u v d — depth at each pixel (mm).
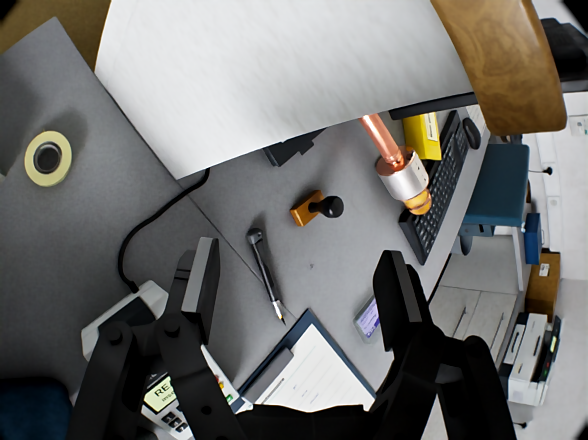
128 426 77
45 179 245
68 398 248
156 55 192
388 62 107
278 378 441
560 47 206
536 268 1653
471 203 909
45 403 199
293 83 145
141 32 180
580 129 1040
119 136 308
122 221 316
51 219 265
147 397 267
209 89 189
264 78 154
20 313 238
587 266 1496
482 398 77
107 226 305
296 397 462
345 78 125
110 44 216
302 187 463
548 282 1518
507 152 943
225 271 393
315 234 480
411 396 75
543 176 1384
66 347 271
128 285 306
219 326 389
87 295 290
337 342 517
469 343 94
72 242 281
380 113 576
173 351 85
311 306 479
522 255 1431
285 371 448
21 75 223
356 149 533
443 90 101
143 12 161
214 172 381
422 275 678
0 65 201
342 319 522
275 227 437
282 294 446
